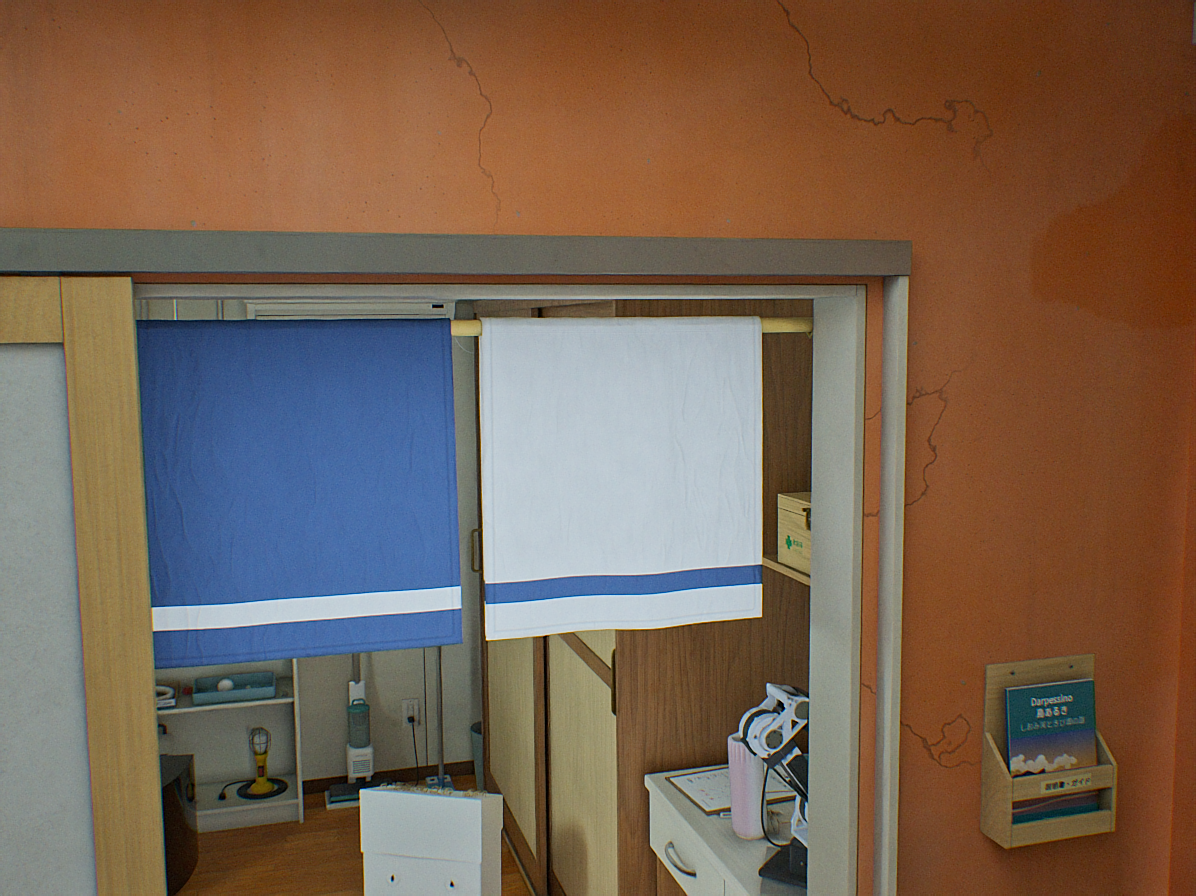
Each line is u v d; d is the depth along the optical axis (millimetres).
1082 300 1594
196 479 1413
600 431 1570
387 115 1297
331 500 1468
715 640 2697
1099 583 1652
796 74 1436
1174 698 1714
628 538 1588
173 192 1240
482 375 1534
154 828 1266
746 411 1622
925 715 1588
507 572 1541
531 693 3613
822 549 1613
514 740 3904
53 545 1219
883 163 1483
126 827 1258
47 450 1208
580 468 1570
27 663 1224
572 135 1361
